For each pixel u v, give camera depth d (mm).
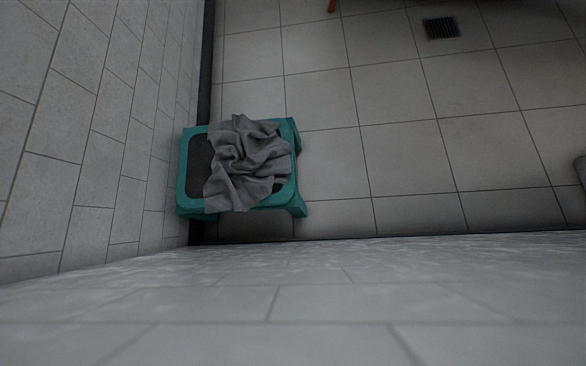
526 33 805
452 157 717
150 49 546
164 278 244
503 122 727
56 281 257
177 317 137
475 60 802
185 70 717
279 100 863
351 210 712
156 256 441
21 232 270
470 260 257
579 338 93
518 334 99
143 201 482
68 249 322
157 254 474
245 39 973
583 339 93
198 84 808
